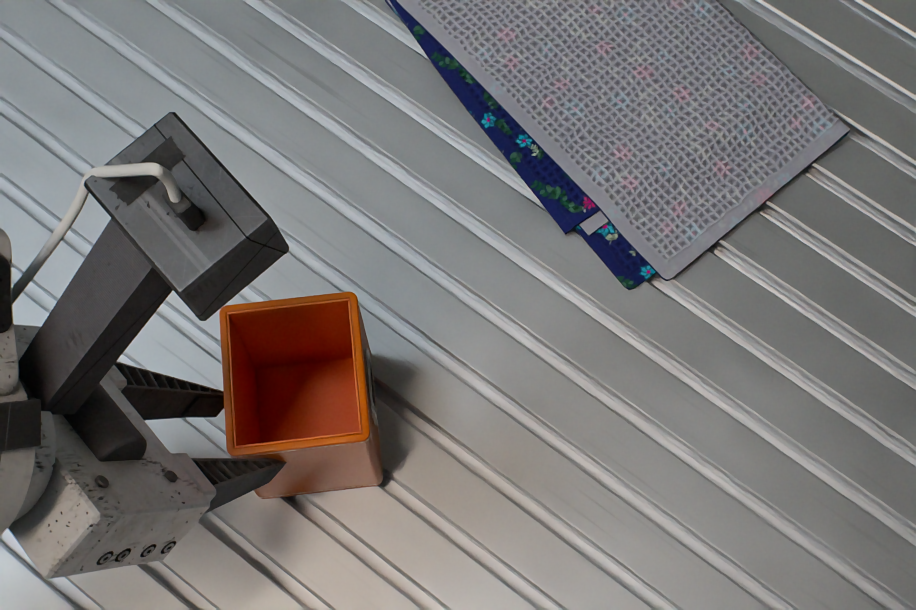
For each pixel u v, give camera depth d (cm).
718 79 90.3
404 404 84.7
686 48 91.2
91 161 90.1
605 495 81.9
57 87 92.0
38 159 90.2
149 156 54.7
